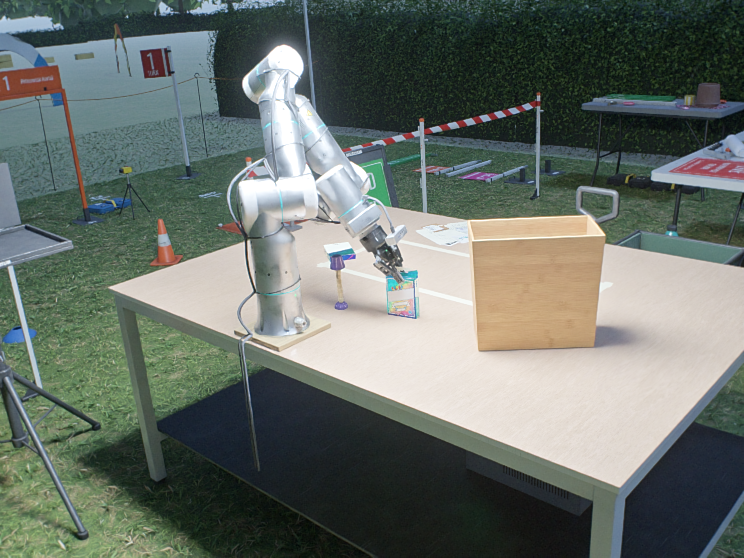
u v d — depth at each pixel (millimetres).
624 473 1391
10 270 3343
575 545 2031
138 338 2626
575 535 2069
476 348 1934
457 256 2635
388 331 2070
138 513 2662
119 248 5823
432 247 2748
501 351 1908
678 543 2007
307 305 2289
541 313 1863
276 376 3099
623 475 1385
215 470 2891
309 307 2273
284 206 1939
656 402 1622
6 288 5093
